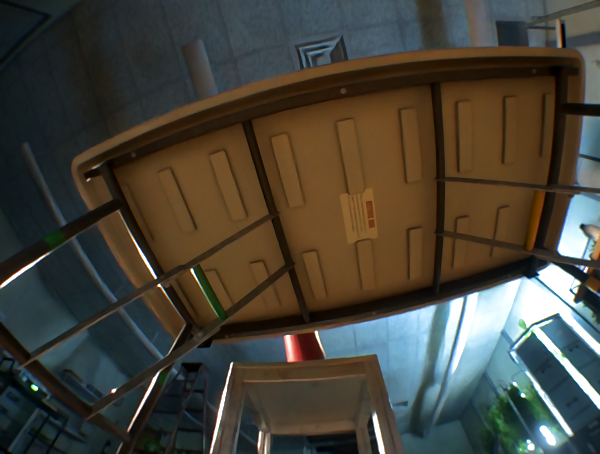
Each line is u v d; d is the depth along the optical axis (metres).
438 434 6.192
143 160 0.435
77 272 3.360
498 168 0.442
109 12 1.789
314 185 0.464
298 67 2.185
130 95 2.233
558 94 0.312
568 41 1.575
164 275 0.310
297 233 0.510
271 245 0.522
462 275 0.569
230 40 2.048
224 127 0.384
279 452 7.010
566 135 0.396
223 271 0.554
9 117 2.161
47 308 3.327
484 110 0.390
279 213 0.449
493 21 1.846
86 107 2.243
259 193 0.470
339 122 0.403
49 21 1.670
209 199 0.475
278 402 0.631
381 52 2.103
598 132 1.646
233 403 0.454
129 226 0.425
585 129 1.799
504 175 0.448
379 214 0.491
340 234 0.511
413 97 0.388
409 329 3.886
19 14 1.332
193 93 2.272
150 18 1.879
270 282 0.461
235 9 1.906
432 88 0.348
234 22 1.966
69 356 3.463
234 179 0.452
